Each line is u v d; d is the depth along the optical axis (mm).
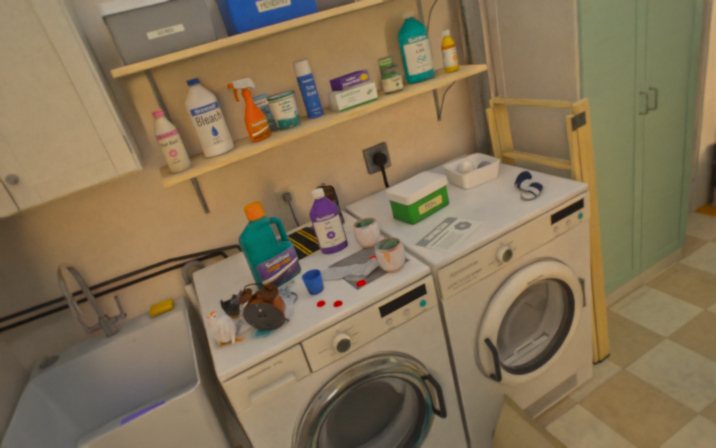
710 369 1825
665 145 2104
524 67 1968
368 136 1972
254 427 1210
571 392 1899
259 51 1673
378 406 1727
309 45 1748
